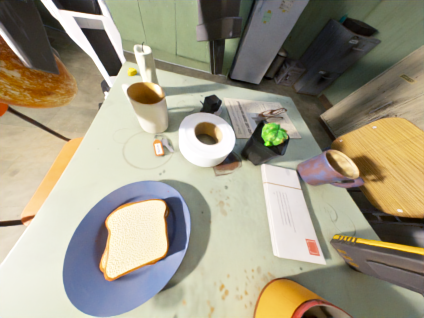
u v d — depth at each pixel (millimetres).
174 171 291
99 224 207
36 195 445
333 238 298
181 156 314
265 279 233
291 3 1343
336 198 363
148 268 199
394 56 1651
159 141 314
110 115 325
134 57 1692
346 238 280
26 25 127
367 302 258
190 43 1596
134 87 269
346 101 1691
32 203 434
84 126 1070
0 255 671
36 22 130
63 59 1373
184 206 242
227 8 218
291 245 259
